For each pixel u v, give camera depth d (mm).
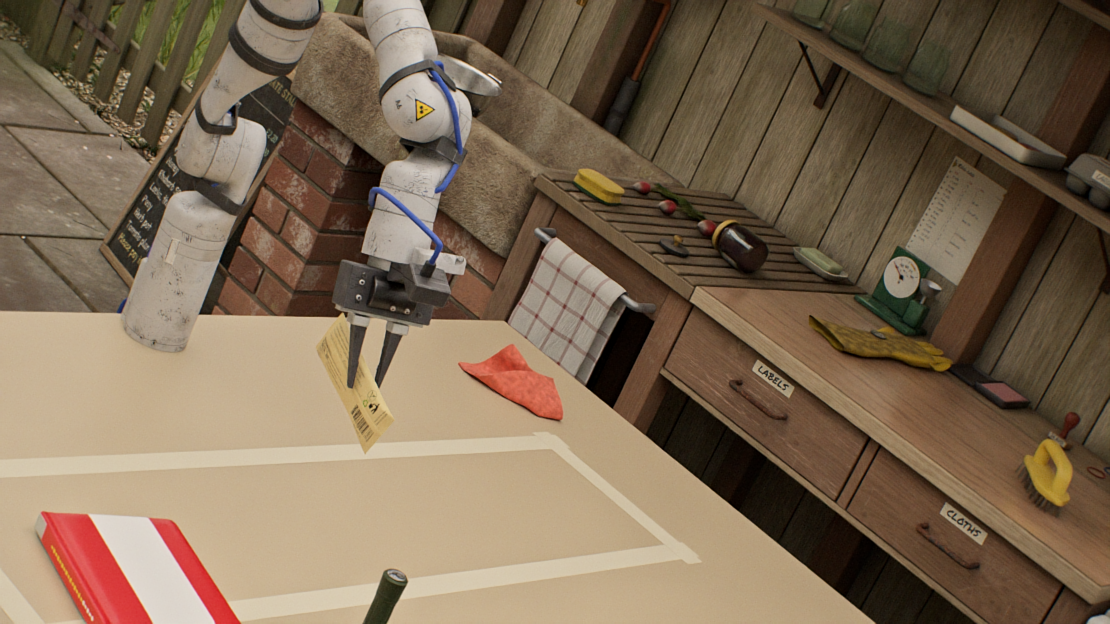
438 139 2171
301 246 4146
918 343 3573
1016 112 3619
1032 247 3578
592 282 3477
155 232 4603
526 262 3669
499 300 3714
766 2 4003
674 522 2812
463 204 3788
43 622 1929
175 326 2598
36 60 5792
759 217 4015
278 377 2691
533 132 4257
